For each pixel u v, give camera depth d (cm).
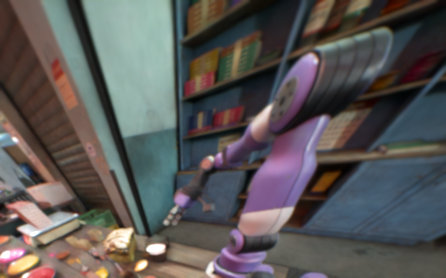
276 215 21.6
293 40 81.3
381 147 93.1
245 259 31.0
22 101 121.3
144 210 163.7
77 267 66.1
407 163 85.5
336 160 98.4
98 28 73.1
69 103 86.6
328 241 135.0
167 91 117.0
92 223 145.2
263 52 97.2
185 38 98.0
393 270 102.6
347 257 117.9
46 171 168.5
